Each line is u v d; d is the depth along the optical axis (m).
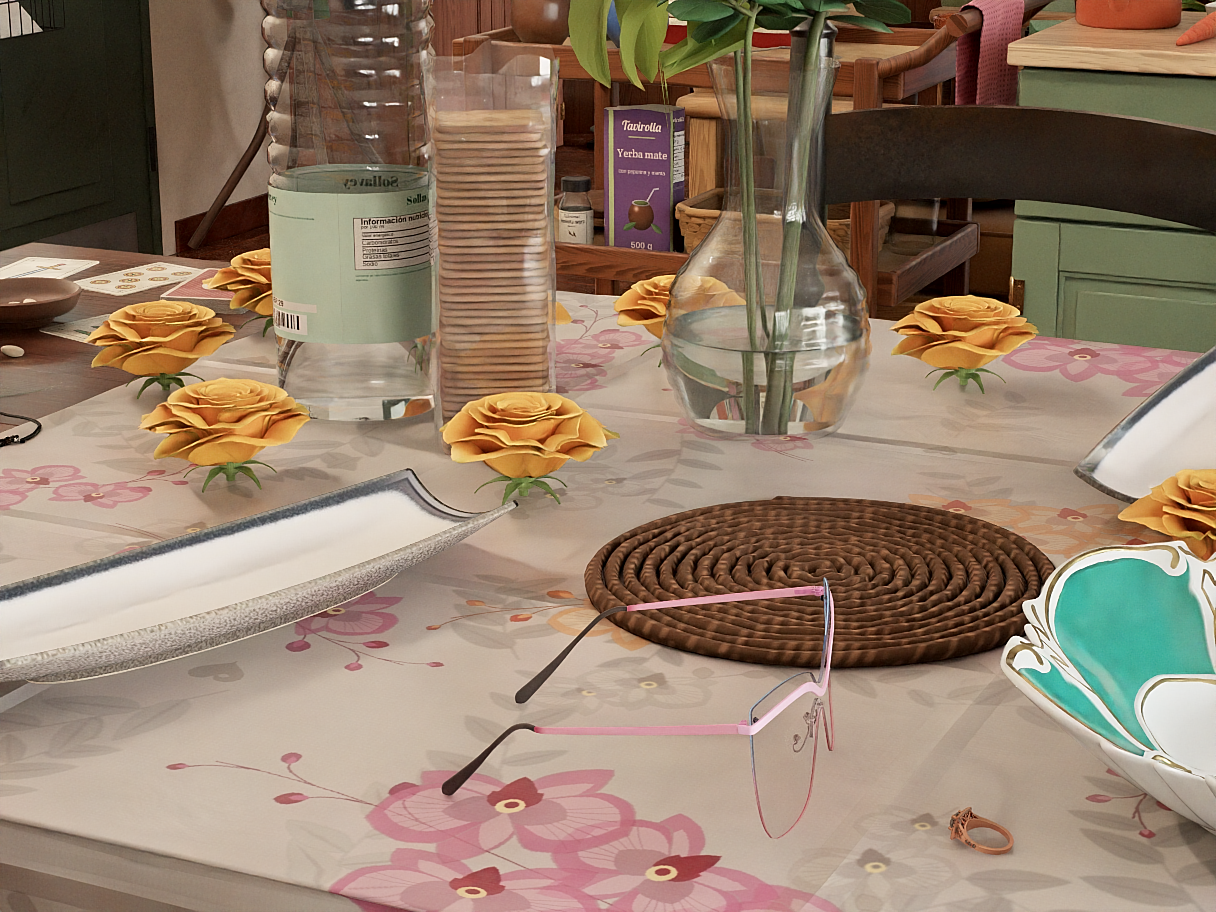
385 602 1.135
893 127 1.884
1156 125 1.804
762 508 1.242
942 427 1.414
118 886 0.889
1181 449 1.338
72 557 1.197
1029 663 0.920
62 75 5.087
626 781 0.942
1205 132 1.784
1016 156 1.860
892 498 1.285
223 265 1.847
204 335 1.481
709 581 1.138
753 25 1.329
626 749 0.972
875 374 1.529
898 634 1.073
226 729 0.991
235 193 5.730
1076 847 0.886
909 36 3.208
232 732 0.988
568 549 1.207
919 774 0.948
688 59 1.338
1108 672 0.966
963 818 0.888
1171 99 2.711
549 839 0.890
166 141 5.456
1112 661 0.974
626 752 0.969
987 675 1.046
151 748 0.971
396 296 1.401
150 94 5.381
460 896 0.843
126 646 1.020
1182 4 3.097
